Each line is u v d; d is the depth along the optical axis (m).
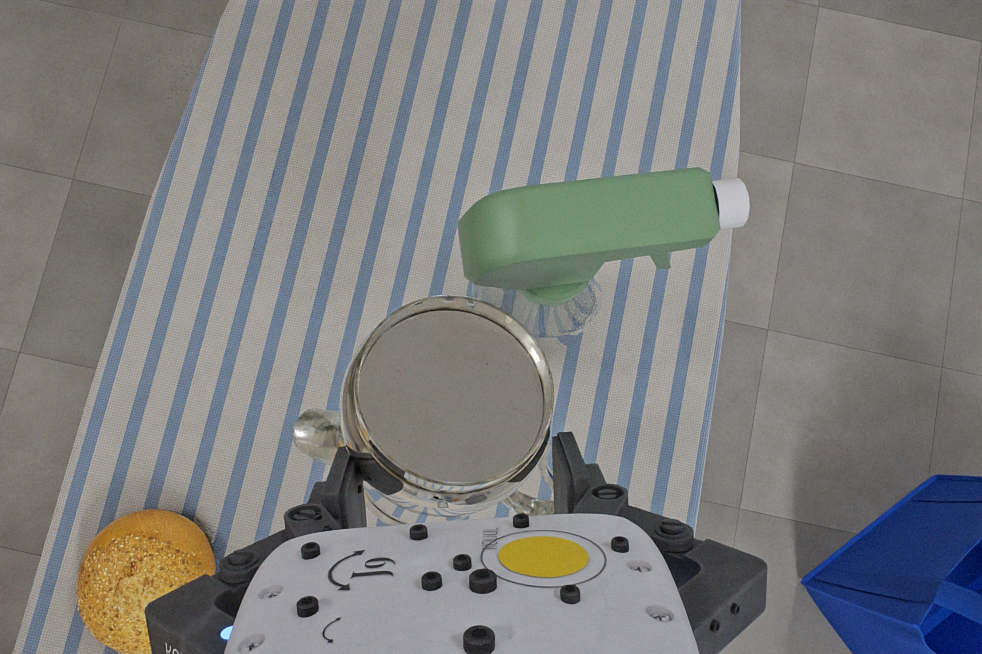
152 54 1.405
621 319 0.480
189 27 1.415
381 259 0.482
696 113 0.502
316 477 0.461
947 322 1.373
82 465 0.458
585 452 0.468
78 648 0.443
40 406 1.306
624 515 0.228
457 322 0.274
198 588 0.208
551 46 0.506
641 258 0.487
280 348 0.472
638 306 0.482
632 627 0.156
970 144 1.425
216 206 0.484
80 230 1.353
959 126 1.429
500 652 0.146
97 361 1.320
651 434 0.470
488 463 0.255
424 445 0.254
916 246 1.392
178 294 0.475
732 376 1.348
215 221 0.482
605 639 0.151
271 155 0.490
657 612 0.165
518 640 0.150
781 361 1.354
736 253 1.381
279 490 0.459
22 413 1.304
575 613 0.159
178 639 0.189
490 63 0.503
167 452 0.461
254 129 0.492
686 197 0.275
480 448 0.257
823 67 1.439
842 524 1.315
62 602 0.446
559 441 0.269
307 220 0.484
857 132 1.422
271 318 0.474
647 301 0.483
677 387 0.475
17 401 1.306
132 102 1.390
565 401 0.472
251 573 0.212
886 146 1.419
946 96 1.438
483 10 0.509
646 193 0.274
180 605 0.201
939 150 1.421
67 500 0.455
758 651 1.280
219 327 0.473
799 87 1.432
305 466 0.462
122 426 0.462
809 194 1.401
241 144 0.490
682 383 0.476
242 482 0.459
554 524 0.200
